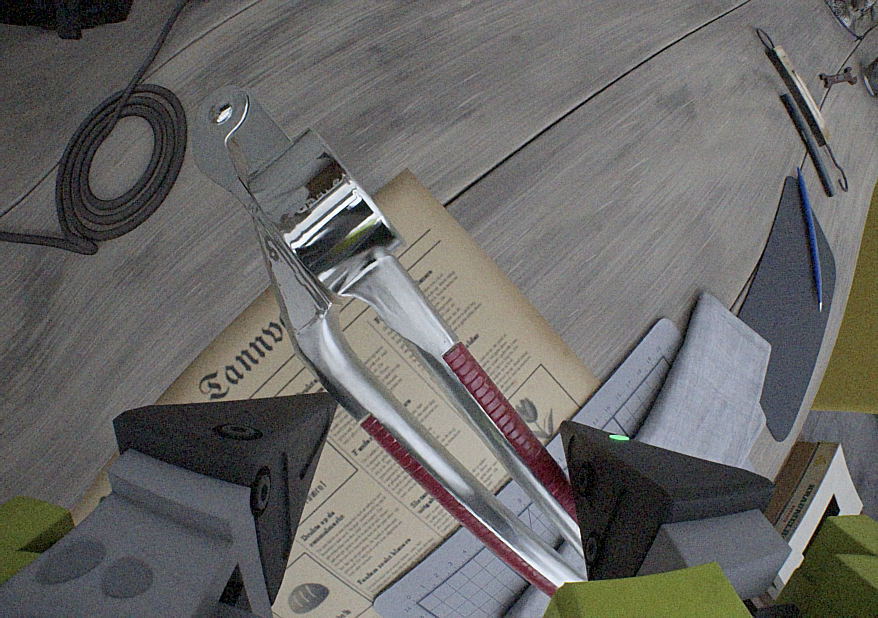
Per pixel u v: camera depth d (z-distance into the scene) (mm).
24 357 159
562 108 254
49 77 172
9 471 151
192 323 192
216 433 60
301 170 92
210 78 203
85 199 179
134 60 189
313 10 221
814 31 414
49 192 170
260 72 210
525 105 247
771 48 357
